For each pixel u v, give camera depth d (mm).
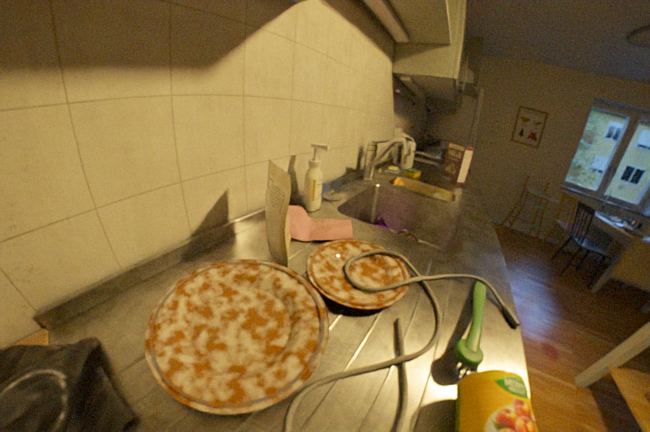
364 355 243
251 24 324
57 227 191
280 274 346
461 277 369
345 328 281
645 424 326
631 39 717
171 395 155
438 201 782
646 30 603
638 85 1114
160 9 199
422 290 349
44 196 170
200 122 334
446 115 2347
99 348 191
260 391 179
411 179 1045
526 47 1536
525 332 1094
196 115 323
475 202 826
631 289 1321
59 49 134
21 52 108
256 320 278
